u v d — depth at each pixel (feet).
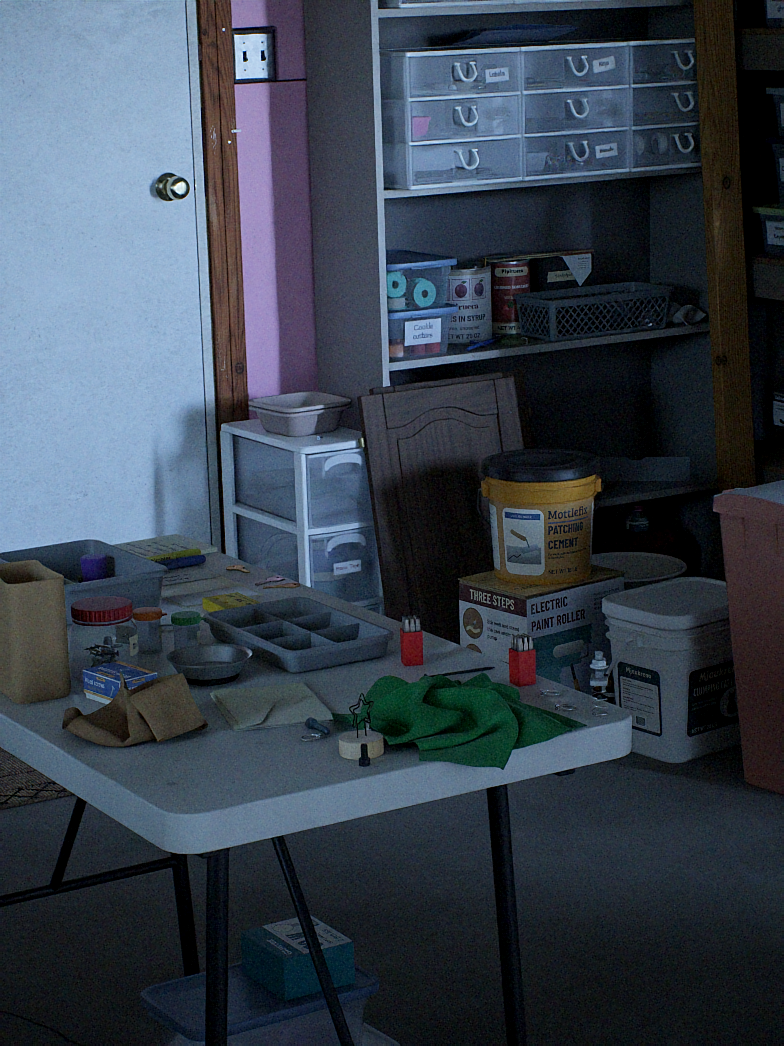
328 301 18.724
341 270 18.489
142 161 17.976
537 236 19.848
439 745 9.065
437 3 17.808
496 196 19.578
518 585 17.073
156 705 9.274
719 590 16.946
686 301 20.134
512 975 9.838
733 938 13.555
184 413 18.504
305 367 18.992
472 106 18.022
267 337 18.774
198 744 9.241
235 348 18.633
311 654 10.114
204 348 18.499
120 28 17.710
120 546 12.454
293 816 8.664
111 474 18.275
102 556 11.601
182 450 18.549
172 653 10.156
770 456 19.928
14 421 17.799
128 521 18.414
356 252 18.262
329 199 18.496
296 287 18.832
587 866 14.714
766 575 15.539
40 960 13.556
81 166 17.734
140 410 18.310
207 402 18.590
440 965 13.311
